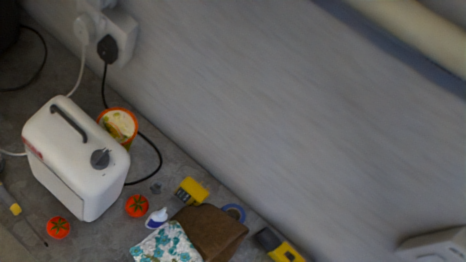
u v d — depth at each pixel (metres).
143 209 0.818
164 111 0.834
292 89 0.561
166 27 0.654
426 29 0.368
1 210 0.870
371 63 0.463
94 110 0.913
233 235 0.750
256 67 0.578
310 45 0.497
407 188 0.548
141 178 0.876
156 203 0.863
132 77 0.831
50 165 0.680
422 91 0.448
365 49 0.457
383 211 0.605
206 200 0.861
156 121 0.887
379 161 0.546
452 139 0.463
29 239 0.855
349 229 0.686
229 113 0.689
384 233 0.636
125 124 0.800
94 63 0.906
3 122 0.913
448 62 0.372
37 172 0.798
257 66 0.576
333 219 0.696
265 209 0.823
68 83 0.929
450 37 0.363
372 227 0.645
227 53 0.598
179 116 0.806
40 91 0.927
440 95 0.439
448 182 0.503
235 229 0.757
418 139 0.489
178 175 0.874
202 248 0.763
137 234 0.850
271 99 0.600
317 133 0.585
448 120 0.452
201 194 0.803
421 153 0.499
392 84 0.463
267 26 0.520
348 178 0.605
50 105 0.675
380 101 0.486
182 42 0.651
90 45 0.864
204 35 0.606
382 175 0.559
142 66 0.777
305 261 0.798
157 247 0.813
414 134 0.487
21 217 0.856
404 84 0.455
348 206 0.647
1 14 0.827
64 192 0.742
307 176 0.663
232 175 0.820
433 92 0.441
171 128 0.861
